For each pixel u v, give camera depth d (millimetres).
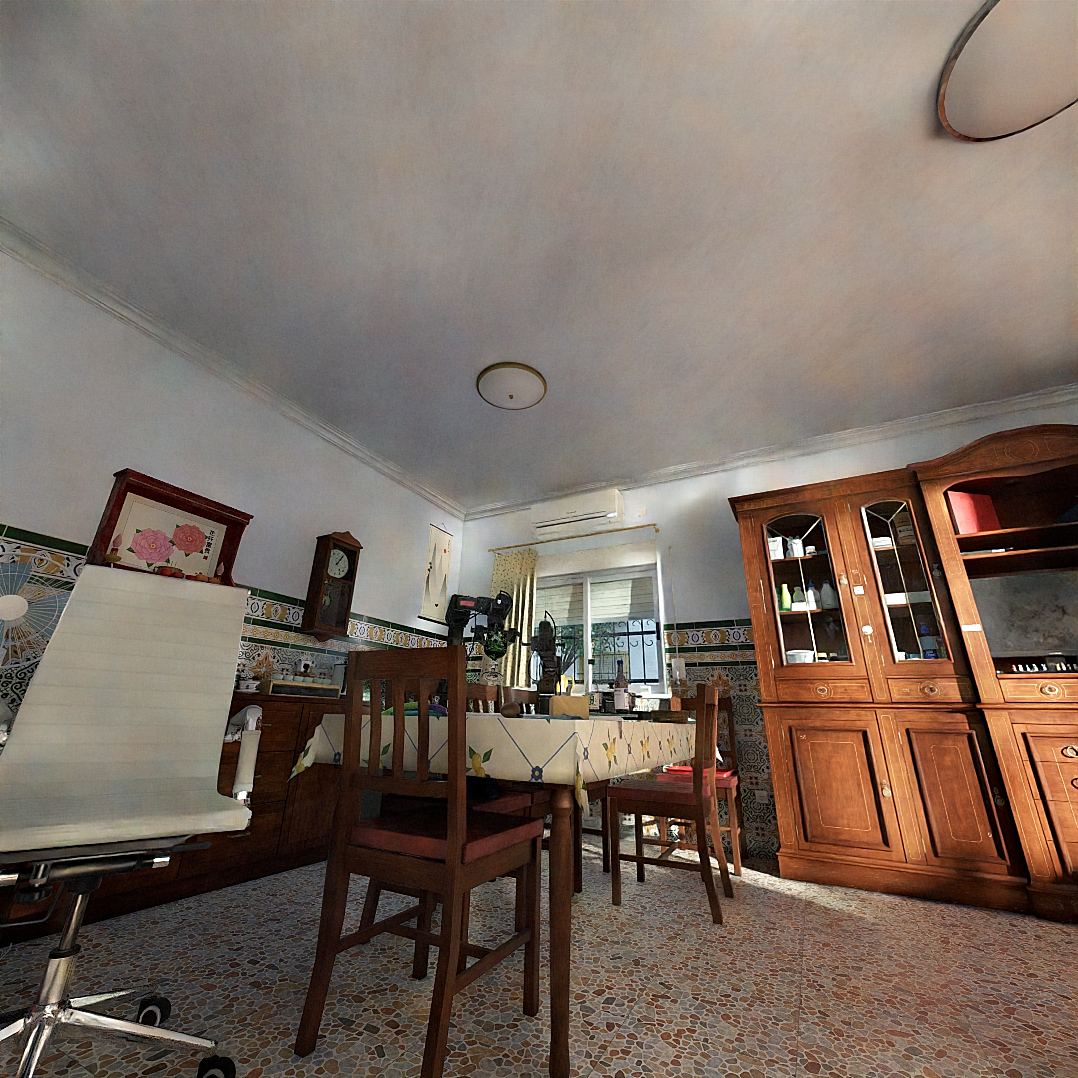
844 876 2477
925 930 1967
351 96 1672
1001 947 1829
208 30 1520
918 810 2444
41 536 2148
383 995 1408
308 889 2251
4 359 2132
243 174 1923
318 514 3465
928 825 2410
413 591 4217
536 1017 1322
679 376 2974
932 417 3269
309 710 2695
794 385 3027
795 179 1890
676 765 3272
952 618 2623
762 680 2945
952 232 2075
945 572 2661
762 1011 1377
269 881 2345
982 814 2340
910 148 1780
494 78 1616
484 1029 1265
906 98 1640
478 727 1360
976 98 1572
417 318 2593
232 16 1488
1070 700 2289
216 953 1629
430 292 2433
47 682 1277
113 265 2330
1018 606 2595
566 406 3284
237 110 1719
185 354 2797
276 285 2416
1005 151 1782
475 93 1656
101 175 1940
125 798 1175
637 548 4052
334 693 2904
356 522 3764
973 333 2598
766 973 1591
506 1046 1201
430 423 3513
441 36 1520
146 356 2632
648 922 1976
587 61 1568
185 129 1779
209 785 1342
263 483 3127
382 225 2108
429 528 4532
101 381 2435
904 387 3019
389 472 4135
